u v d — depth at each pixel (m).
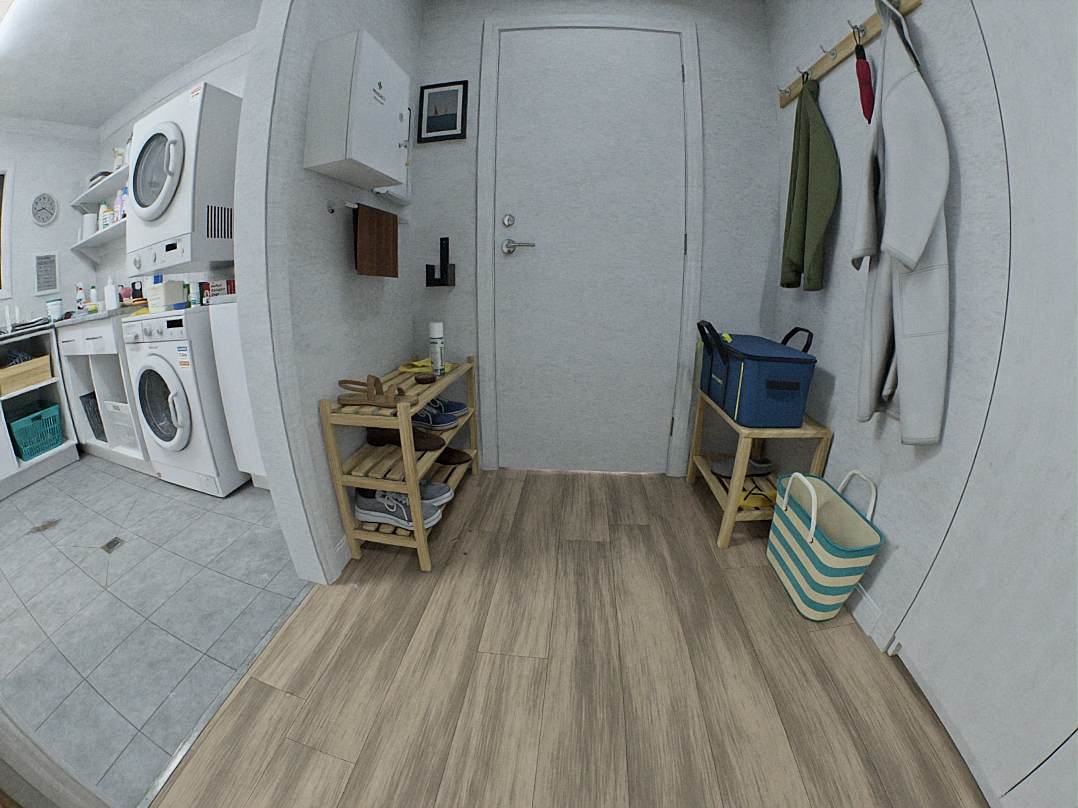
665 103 1.369
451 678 0.764
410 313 1.667
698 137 1.382
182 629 0.696
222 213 1.264
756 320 1.579
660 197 1.483
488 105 1.412
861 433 0.965
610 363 1.681
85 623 0.536
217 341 1.266
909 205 0.572
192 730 0.438
